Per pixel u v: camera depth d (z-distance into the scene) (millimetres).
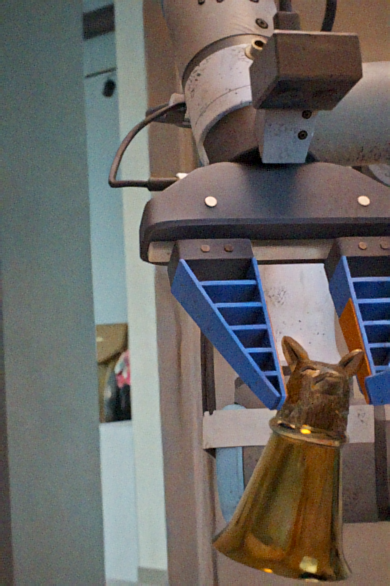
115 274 8952
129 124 6058
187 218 580
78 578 4404
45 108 4441
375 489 843
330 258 606
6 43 4327
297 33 552
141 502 5990
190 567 2810
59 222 4455
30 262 4342
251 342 568
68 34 4548
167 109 671
